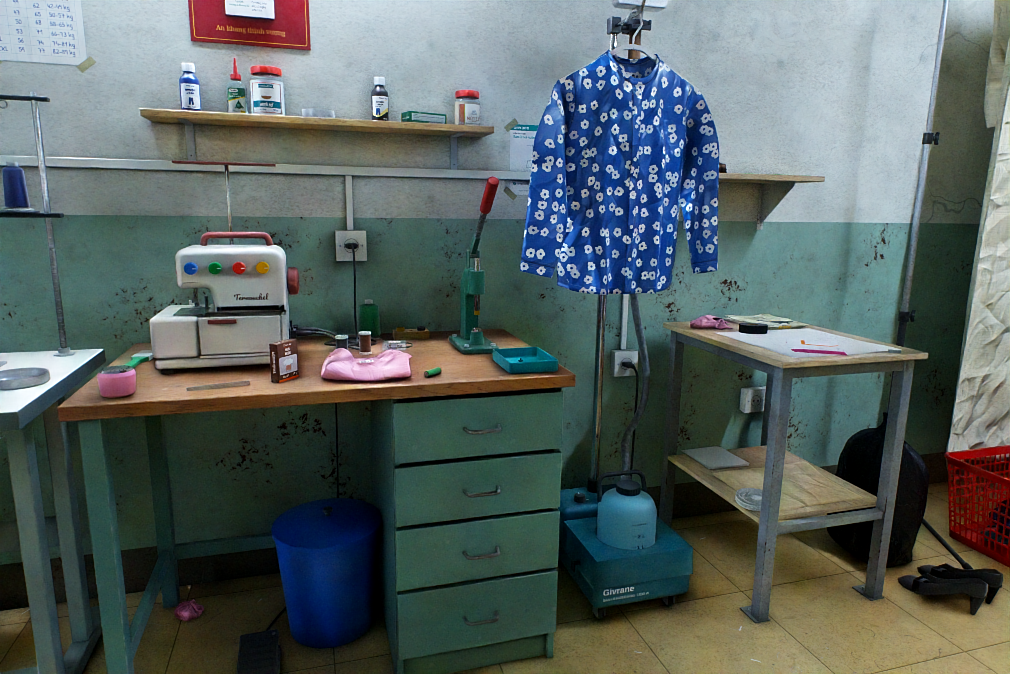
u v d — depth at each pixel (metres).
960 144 2.515
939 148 2.490
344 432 2.038
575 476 2.306
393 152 1.920
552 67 2.007
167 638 1.746
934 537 2.353
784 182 2.178
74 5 1.633
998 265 2.389
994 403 2.498
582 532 1.917
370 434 2.063
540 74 2.000
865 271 2.501
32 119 1.653
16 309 1.722
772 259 2.369
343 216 1.914
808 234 2.393
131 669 1.405
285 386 1.381
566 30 1.997
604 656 1.701
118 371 1.263
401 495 1.470
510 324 2.127
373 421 1.907
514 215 2.062
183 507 1.942
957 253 2.615
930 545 2.296
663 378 2.333
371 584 1.764
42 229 1.705
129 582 1.938
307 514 1.771
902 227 2.511
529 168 2.046
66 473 1.566
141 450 1.878
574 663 1.673
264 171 1.818
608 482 2.350
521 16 1.951
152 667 1.636
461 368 1.557
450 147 1.964
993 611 1.919
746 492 1.943
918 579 2.024
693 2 2.097
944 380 2.727
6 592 1.847
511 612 1.612
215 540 1.899
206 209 1.807
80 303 1.762
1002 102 2.209
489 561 1.567
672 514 2.458
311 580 1.657
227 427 1.934
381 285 1.984
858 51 2.306
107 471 1.303
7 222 1.680
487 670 1.643
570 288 1.837
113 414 1.251
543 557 1.608
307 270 1.914
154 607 1.878
